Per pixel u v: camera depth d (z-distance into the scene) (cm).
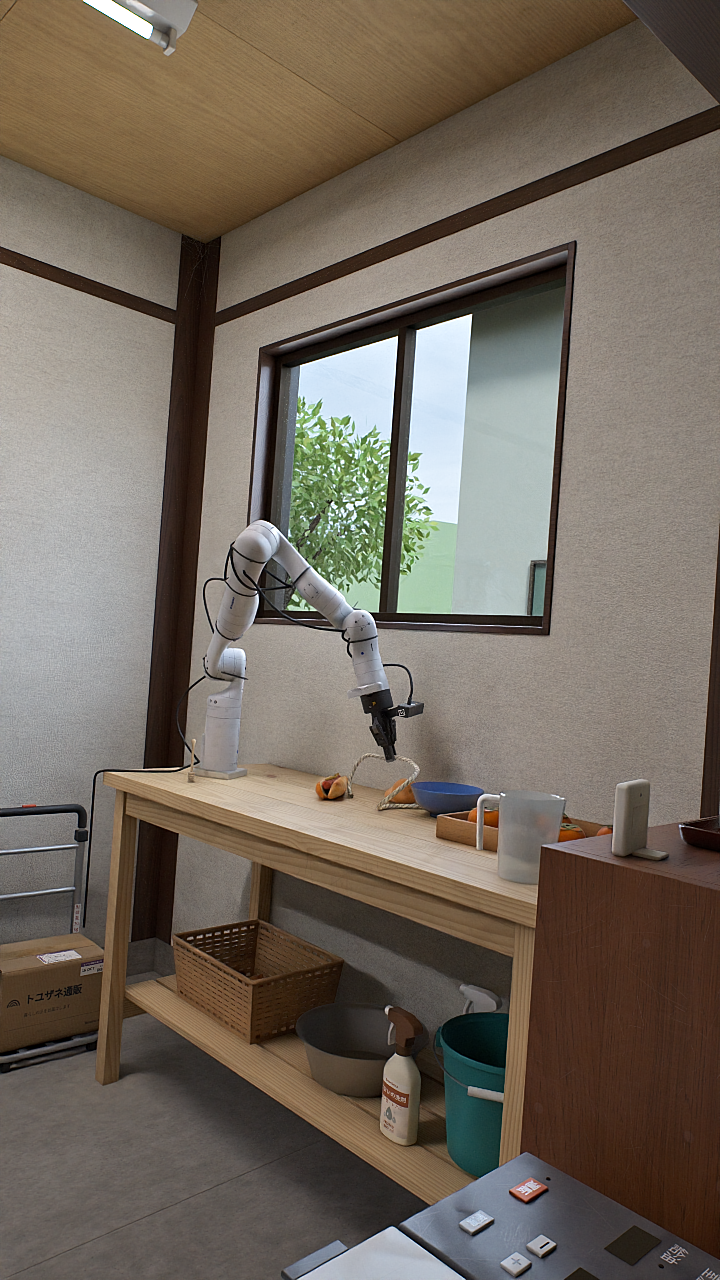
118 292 292.5
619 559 187.6
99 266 288.0
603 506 191.1
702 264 177.7
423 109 228.5
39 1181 188.9
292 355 283.2
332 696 251.9
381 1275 68.3
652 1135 82.8
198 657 303.5
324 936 248.6
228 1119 218.7
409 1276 68.4
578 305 198.7
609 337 192.4
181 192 279.6
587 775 190.3
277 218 284.3
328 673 253.7
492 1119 158.9
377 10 194.5
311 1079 193.3
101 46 212.8
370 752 239.3
